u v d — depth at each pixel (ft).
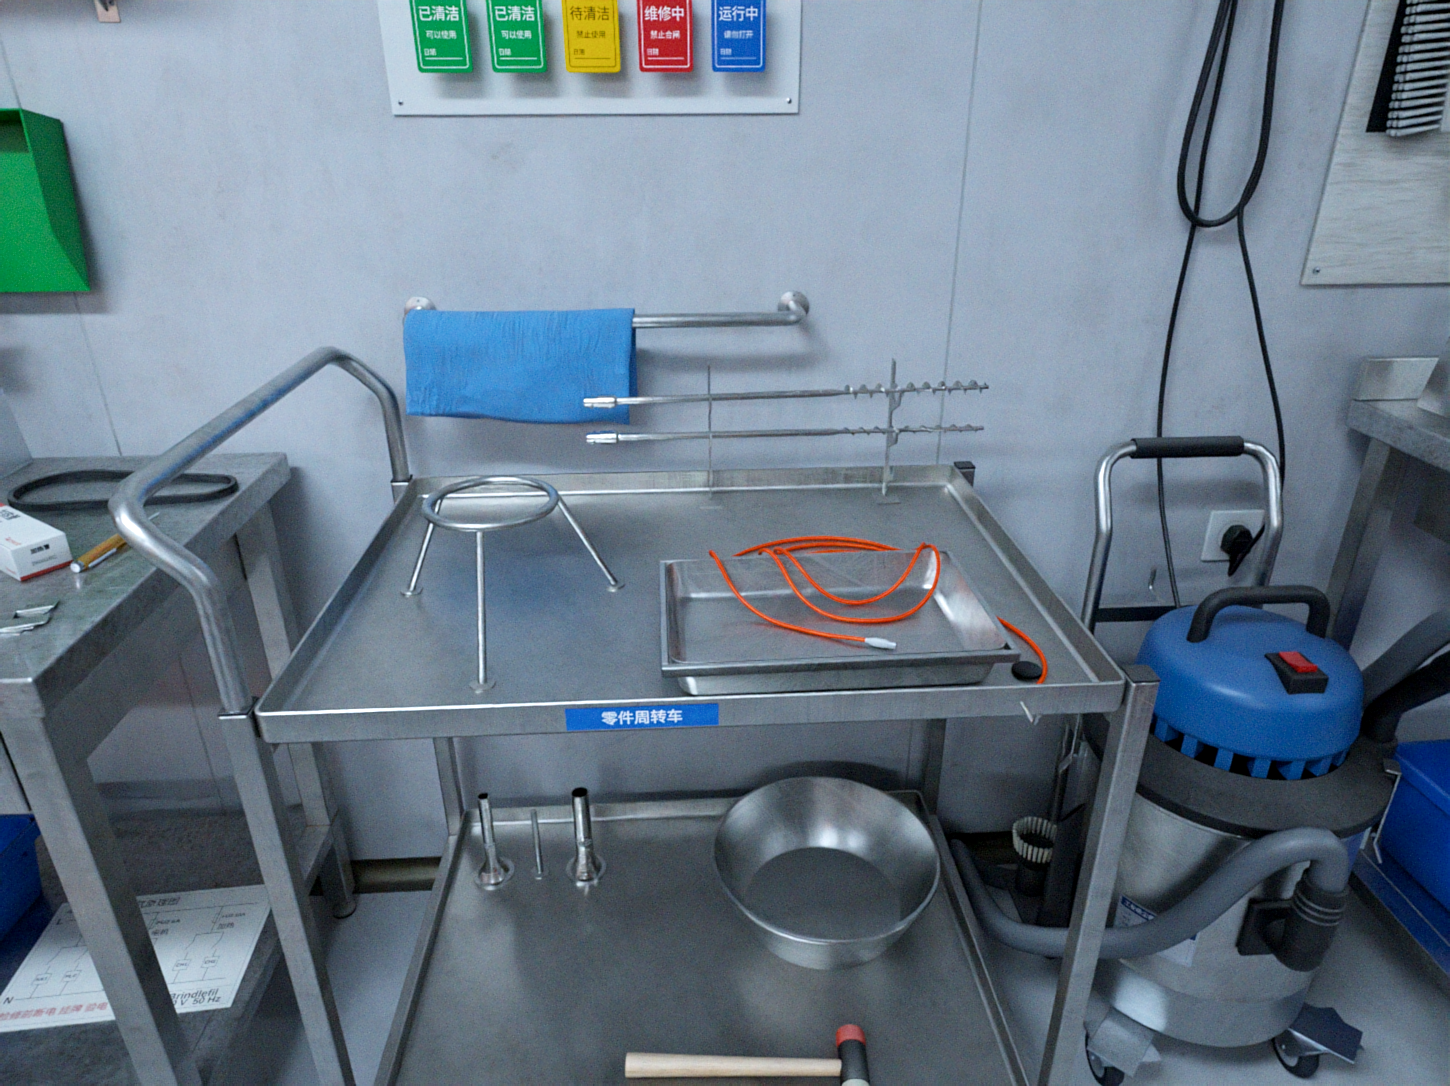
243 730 2.558
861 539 3.768
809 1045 3.823
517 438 4.365
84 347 4.082
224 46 3.640
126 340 4.079
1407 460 4.262
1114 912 3.996
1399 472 4.285
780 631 3.107
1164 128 3.962
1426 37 3.729
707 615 3.208
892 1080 3.683
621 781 5.226
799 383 4.333
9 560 3.041
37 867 4.379
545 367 3.869
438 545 3.767
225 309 4.049
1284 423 4.555
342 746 5.022
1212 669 3.580
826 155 3.930
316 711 2.557
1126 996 4.063
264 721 2.558
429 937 4.212
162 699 4.838
